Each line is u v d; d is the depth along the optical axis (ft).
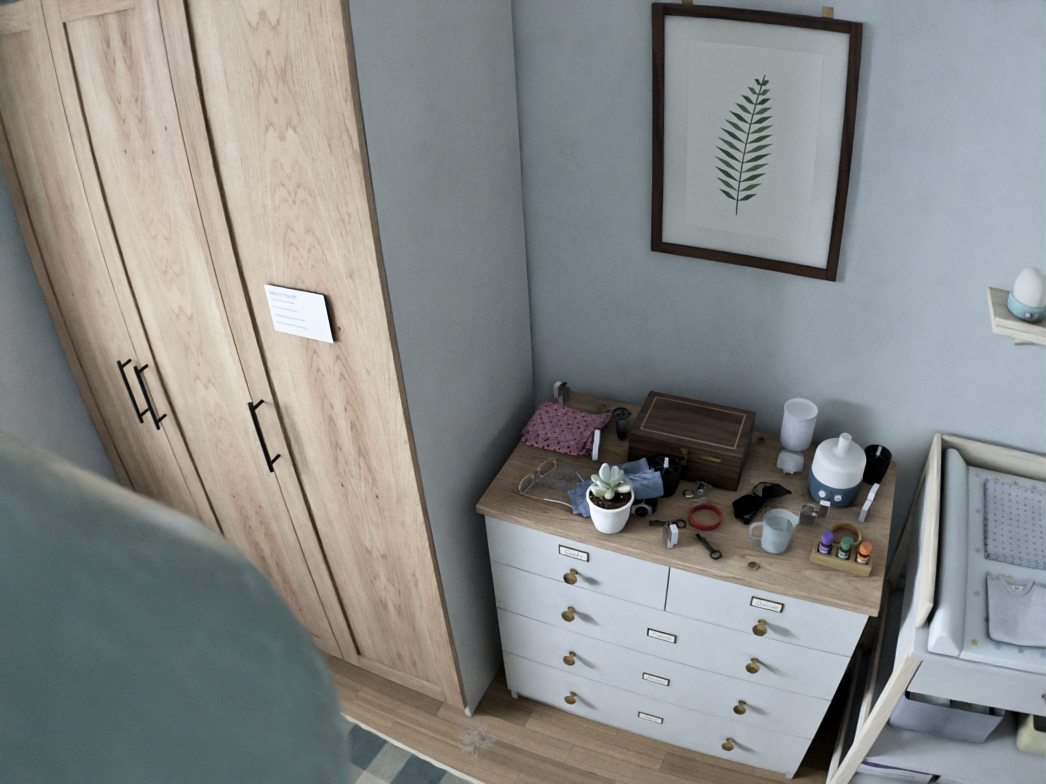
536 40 5.230
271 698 0.780
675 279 5.856
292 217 4.454
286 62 3.850
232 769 0.669
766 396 6.078
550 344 6.712
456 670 6.639
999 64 3.959
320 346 4.979
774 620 5.144
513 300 6.178
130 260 5.415
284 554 6.816
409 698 7.412
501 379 6.275
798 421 5.552
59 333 6.541
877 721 4.758
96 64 4.447
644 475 5.569
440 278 5.034
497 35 5.006
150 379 6.152
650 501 5.596
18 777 0.492
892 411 5.645
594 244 5.985
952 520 4.770
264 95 4.034
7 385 6.383
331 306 4.728
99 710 0.581
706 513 5.501
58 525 0.672
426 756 6.846
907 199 4.735
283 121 4.082
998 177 4.351
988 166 4.347
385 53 3.933
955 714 4.878
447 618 6.234
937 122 4.360
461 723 7.156
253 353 5.293
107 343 6.235
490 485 5.873
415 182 4.511
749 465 5.885
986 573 4.507
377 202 4.202
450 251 5.080
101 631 0.632
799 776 6.365
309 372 5.176
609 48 5.052
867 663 6.833
